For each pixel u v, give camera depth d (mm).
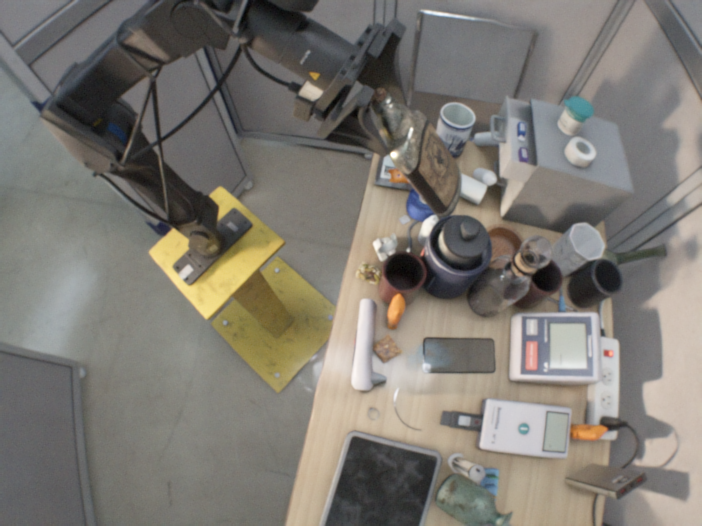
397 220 741
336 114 329
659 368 533
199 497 1136
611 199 577
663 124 602
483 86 1046
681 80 541
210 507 1123
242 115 1598
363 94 285
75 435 1129
